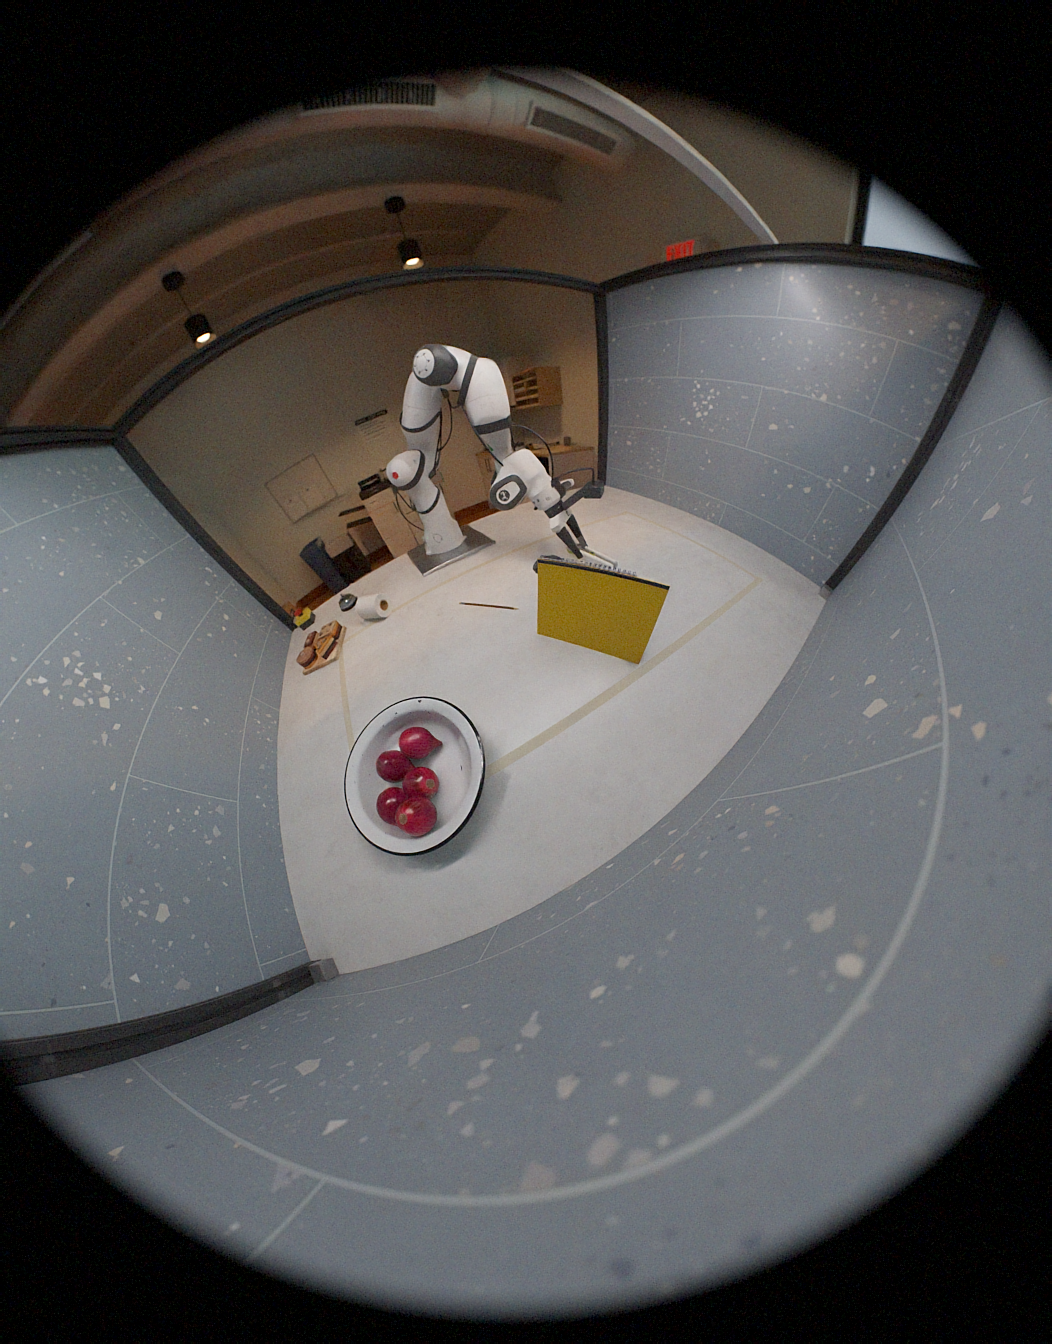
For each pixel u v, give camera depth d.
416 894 0.306
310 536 2.237
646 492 0.886
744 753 0.260
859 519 0.230
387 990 0.153
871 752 0.061
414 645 0.593
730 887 0.092
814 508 0.340
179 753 0.237
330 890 0.317
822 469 0.246
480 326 1.057
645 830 0.303
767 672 0.375
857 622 0.163
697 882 0.120
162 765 0.194
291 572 2.400
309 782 0.444
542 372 1.171
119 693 0.139
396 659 0.580
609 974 0.087
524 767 0.390
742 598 0.487
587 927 0.155
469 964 0.175
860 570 0.238
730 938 0.060
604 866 0.281
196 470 0.853
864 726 0.078
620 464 0.883
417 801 0.311
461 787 0.389
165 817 0.164
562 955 0.131
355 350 0.875
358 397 1.313
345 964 0.240
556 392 1.367
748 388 0.246
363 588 0.850
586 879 0.274
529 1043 0.055
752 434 0.353
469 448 2.366
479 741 0.355
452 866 0.325
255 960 0.157
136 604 0.184
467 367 0.265
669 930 0.095
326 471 1.783
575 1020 0.062
